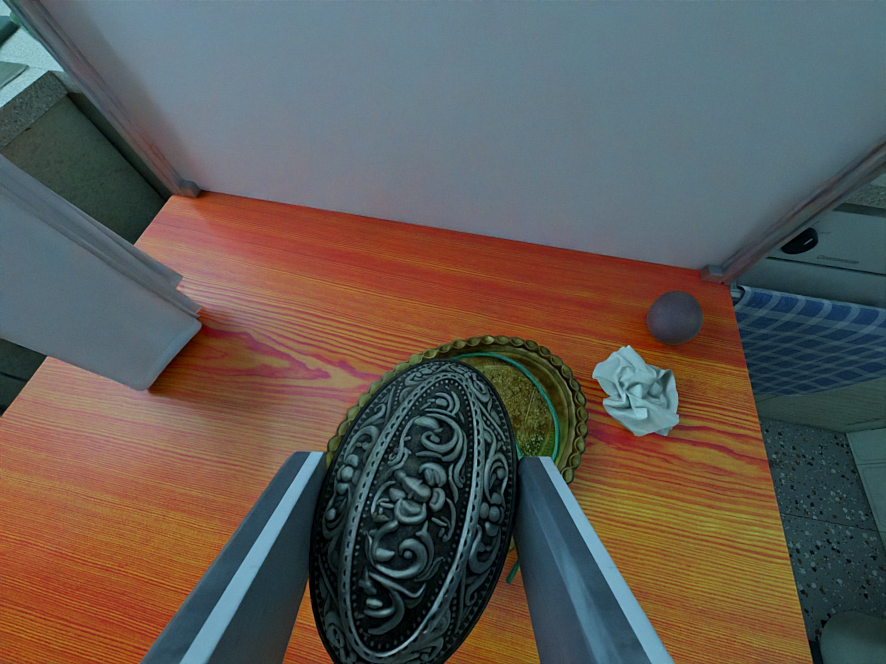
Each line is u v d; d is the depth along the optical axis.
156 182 0.664
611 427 0.392
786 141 0.326
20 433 0.371
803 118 0.307
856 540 1.042
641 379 0.387
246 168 0.483
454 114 0.361
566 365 0.406
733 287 0.585
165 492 0.350
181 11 0.323
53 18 0.349
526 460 0.085
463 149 0.395
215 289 0.460
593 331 0.447
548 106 0.337
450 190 0.451
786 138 0.324
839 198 0.347
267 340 0.429
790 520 1.061
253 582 0.050
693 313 0.395
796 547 1.029
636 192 0.404
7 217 0.273
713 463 0.378
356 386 0.405
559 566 0.057
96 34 0.356
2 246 0.276
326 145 0.425
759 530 0.350
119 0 0.324
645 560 0.335
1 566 0.319
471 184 0.437
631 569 0.332
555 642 0.057
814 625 0.946
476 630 0.308
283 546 0.061
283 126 0.412
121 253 0.353
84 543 0.329
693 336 0.404
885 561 1.019
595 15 0.271
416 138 0.394
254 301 0.453
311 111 0.388
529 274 0.486
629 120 0.335
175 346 0.397
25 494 0.346
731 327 0.456
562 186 0.415
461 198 0.460
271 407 0.392
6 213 0.272
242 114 0.408
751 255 0.431
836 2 0.241
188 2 0.315
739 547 0.342
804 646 0.309
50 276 0.302
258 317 0.443
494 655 0.300
